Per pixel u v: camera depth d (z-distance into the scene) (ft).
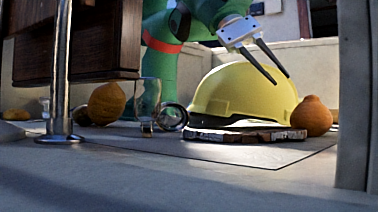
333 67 4.218
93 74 1.381
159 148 1.119
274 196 0.522
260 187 0.598
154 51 2.968
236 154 1.004
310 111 1.582
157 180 0.633
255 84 2.012
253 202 0.489
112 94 1.960
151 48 2.971
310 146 1.215
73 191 0.525
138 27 1.354
